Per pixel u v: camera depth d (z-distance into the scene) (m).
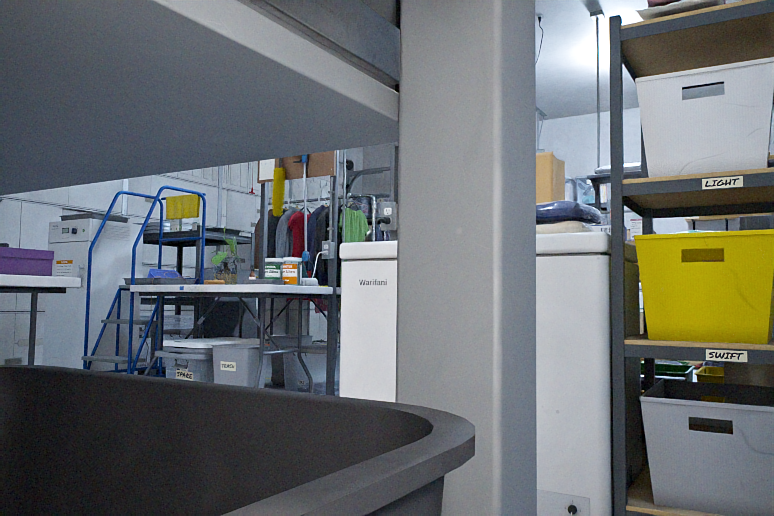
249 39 0.184
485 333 0.231
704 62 1.988
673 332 1.686
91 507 0.211
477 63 0.239
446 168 0.243
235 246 4.198
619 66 1.749
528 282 0.256
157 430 0.200
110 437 0.210
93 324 4.578
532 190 0.263
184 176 6.740
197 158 0.331
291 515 0.078
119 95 0.230
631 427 1.949
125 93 0.227
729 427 1.968
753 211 2.011
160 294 4.074
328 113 0.248
